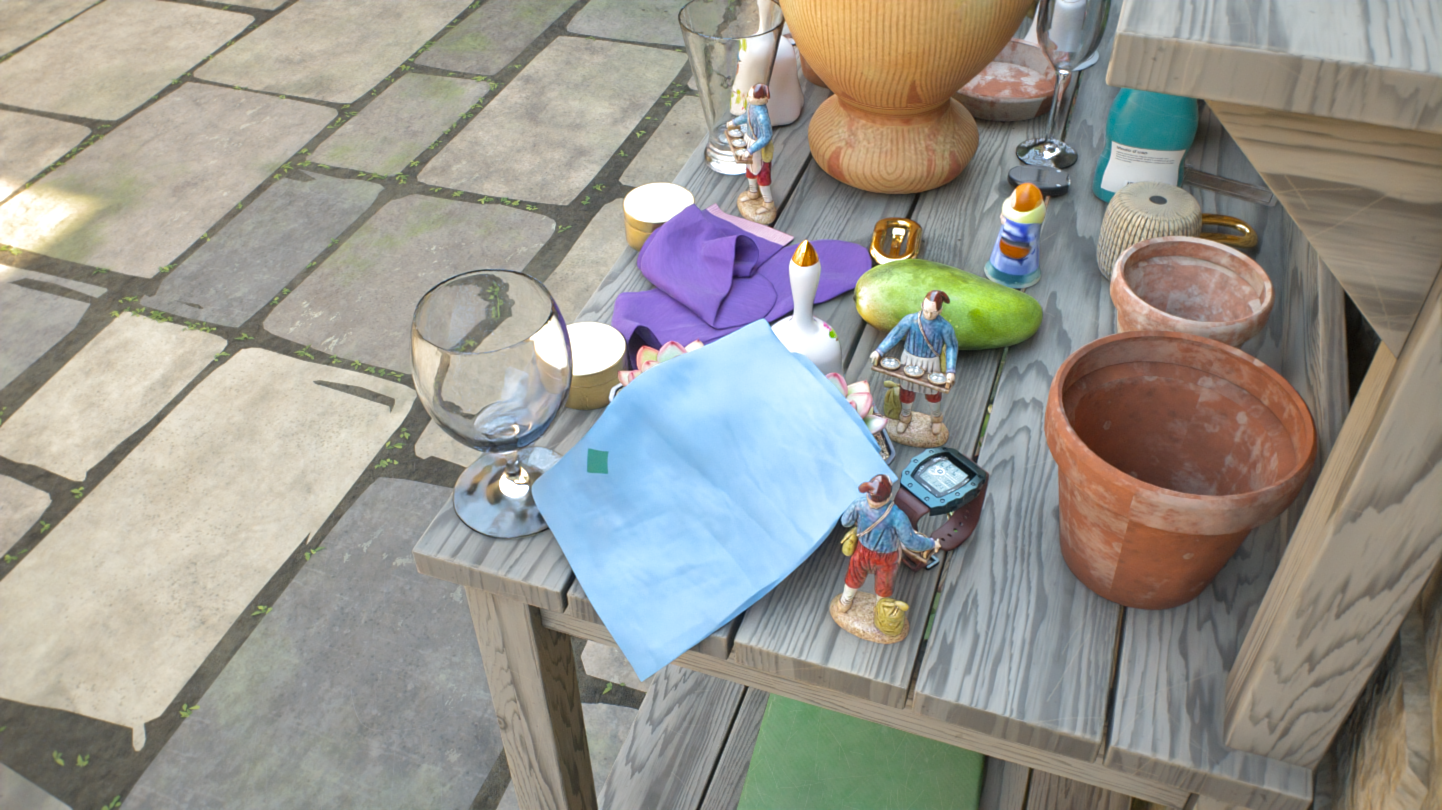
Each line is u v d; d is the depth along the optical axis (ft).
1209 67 1.360
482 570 2.543
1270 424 2.358
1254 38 1.346
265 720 5.498
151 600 6.027
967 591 2.479
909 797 4.218
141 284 8.022
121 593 6.063
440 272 8.068
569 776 3.248
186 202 8.755
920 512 2.367
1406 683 1.996
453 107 9.758
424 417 7.010
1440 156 1.449
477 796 5.206
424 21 10.963
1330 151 1.490
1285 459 2.286
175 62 10.428
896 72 3.184
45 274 8.123
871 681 2.330
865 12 3.050
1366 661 1.952
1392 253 1.547
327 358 7.421
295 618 5.930
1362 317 2.844
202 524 6.405
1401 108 1.318
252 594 6.050
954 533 2.581
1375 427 1.677
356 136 9.433
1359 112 1.336
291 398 7.147
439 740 5.408
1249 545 2.560
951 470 2.427
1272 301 2.704
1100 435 2.535
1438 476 1.681
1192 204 3.116
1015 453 2.776
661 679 4.708
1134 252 2.862
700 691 4.664
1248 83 1.357
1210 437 2.483
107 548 6.288
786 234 3.432
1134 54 1.379
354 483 6.619
